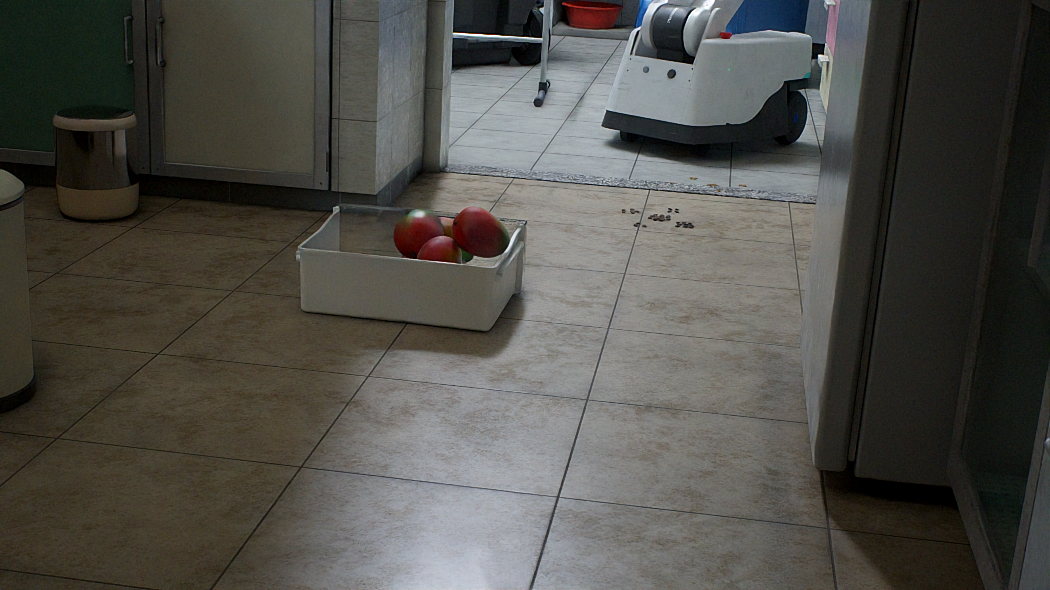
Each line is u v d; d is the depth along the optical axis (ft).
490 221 9.148
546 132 15.681
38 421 7.368
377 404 7.835
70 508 6.446
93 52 11.636
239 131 11.642
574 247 11.166
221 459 7.038
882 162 6.457
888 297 6.639
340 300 9.203
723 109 14.549
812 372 7.518
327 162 11.564
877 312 6.679
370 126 11.495
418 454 7.220
